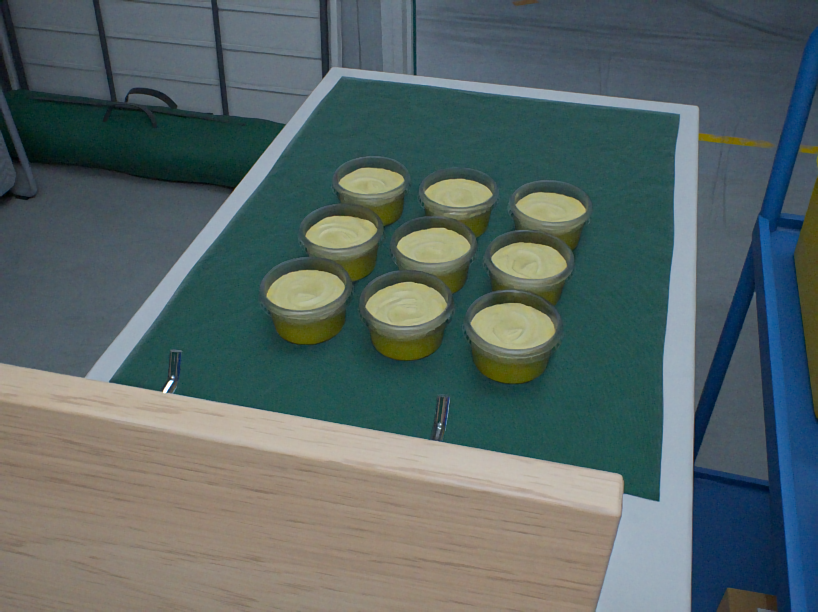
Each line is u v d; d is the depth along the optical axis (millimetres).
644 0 3538
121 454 262
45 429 263
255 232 1005
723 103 2805
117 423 251
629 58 3093
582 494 225
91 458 268
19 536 319
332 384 806
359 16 2383
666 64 3048
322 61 2428
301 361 832
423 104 1255
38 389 260
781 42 3179
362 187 1011
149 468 263
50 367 1882
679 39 3218
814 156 2529
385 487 238
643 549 662
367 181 1020
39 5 2622
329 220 955
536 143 1159
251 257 967
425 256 902
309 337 840
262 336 862
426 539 251
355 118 1225
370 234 932
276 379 813
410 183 1085
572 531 230
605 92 2883
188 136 2340
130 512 285
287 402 789
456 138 1174
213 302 905
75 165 2567
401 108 1247
